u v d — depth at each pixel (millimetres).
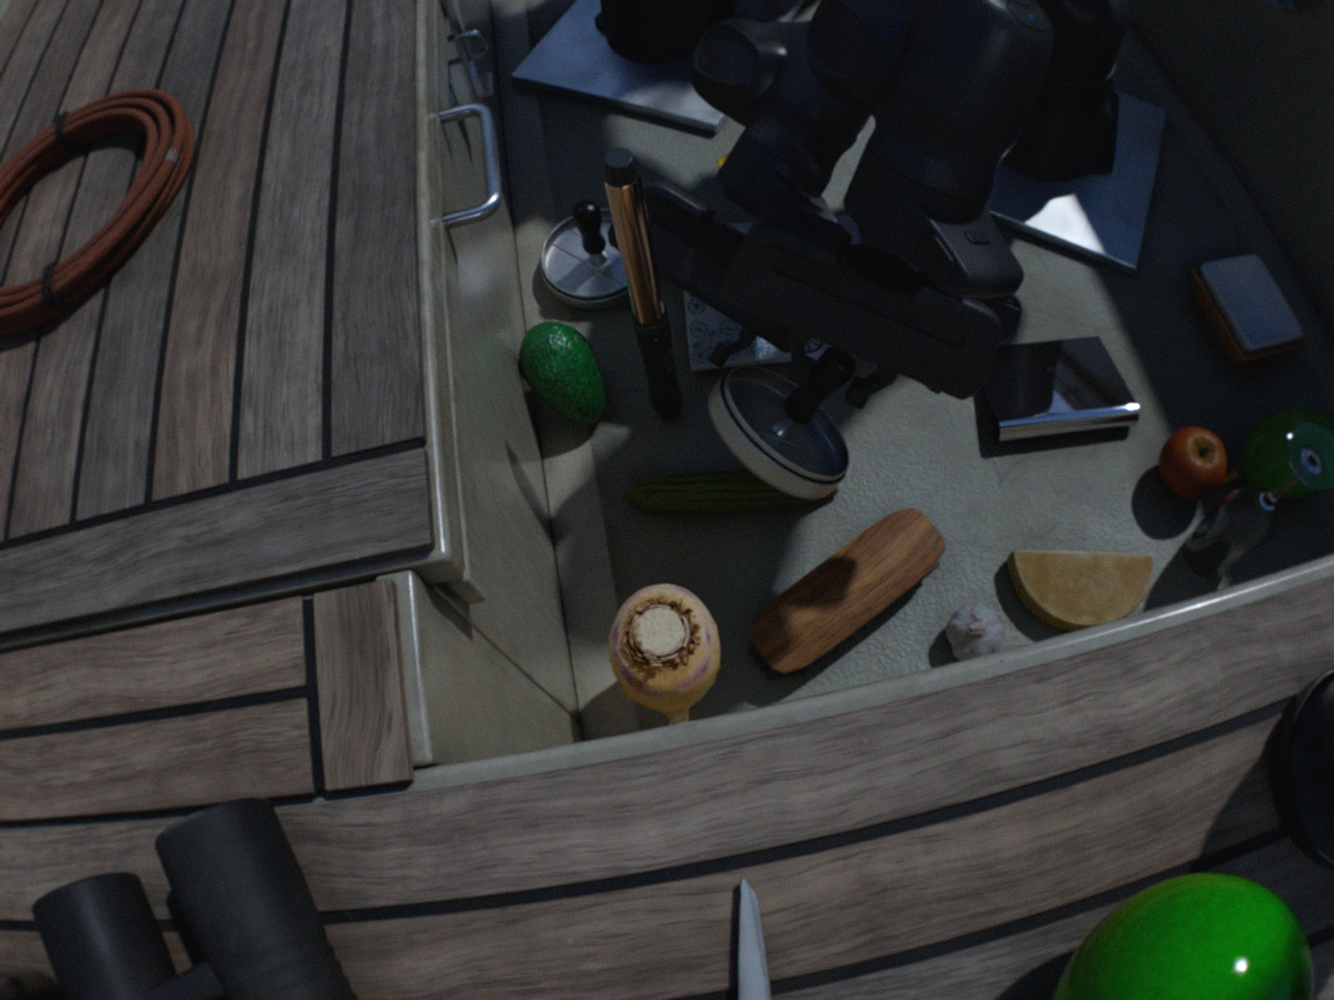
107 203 525
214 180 516
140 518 421
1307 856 298
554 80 1086
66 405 458
